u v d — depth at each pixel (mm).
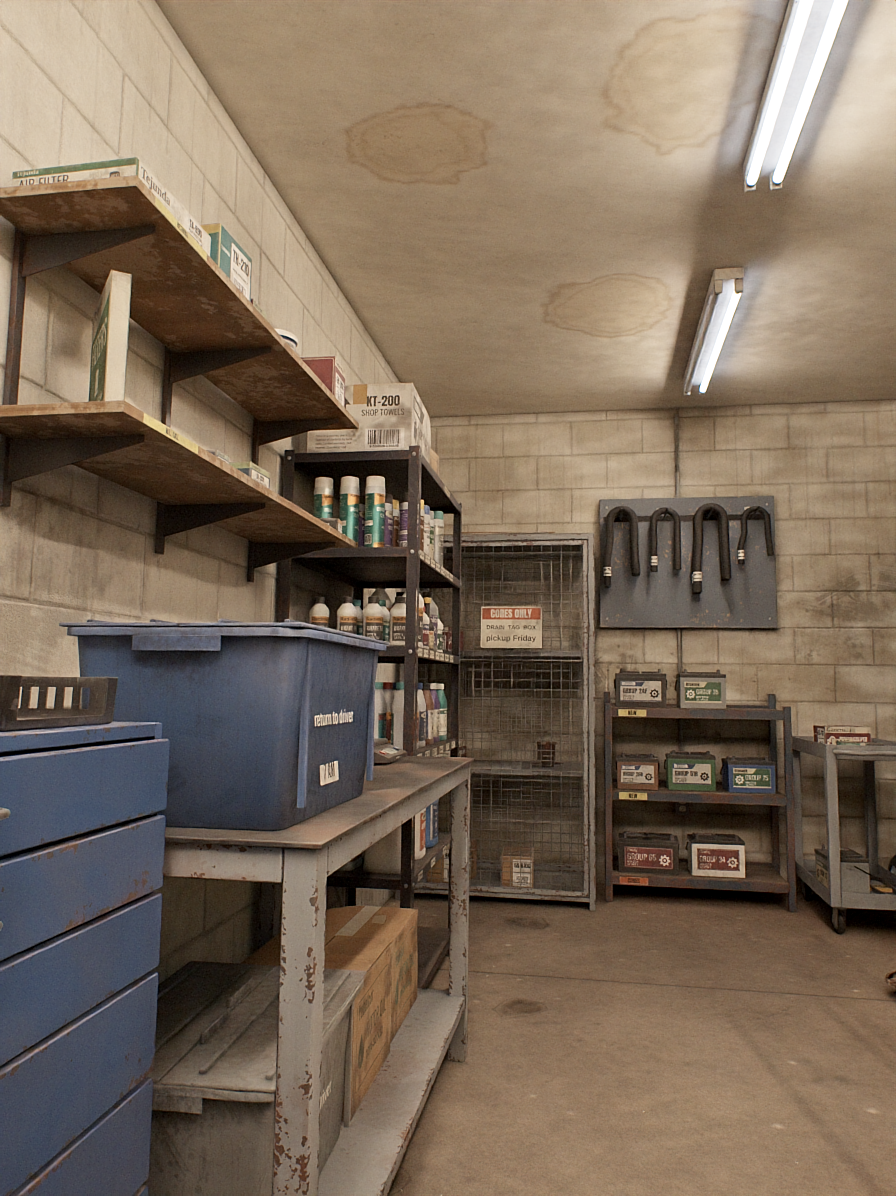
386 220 3057
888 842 4614
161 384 2114
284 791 1279
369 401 2939
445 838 3422
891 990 3157
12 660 1568
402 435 2911
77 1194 956
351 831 1324
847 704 4723
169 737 1298
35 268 1572
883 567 4769
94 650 1323
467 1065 2482
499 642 4442
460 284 3536
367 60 2276
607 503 5002
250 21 2148
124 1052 1052
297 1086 1159
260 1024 1518
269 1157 1295
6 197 1461
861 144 2596
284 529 2407
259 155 2692
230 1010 1585
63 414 1398
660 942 3716
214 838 1207
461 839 2570
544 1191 1866
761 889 4288
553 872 4811
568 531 5079
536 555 5059
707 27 2146
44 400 1663
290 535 2503
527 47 2222
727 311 3571
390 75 2331
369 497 2886
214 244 1830
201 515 2072
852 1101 2296
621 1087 2358
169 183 2155
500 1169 1949
